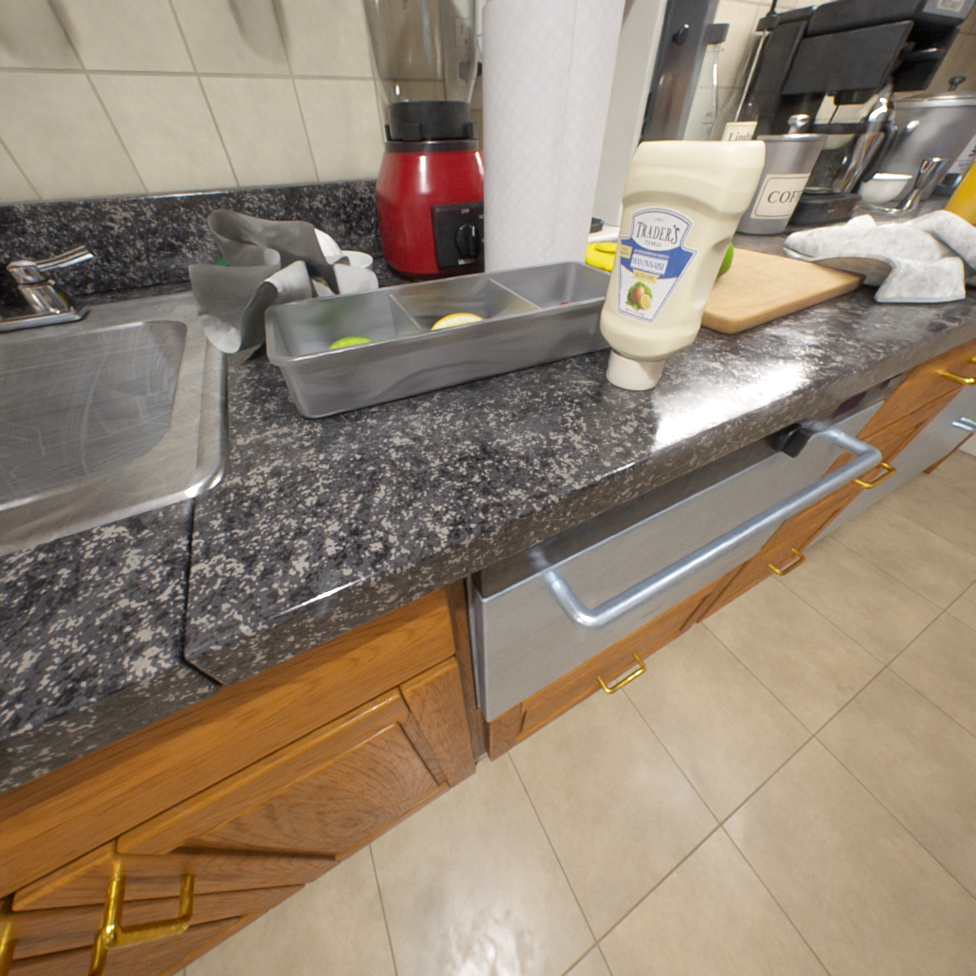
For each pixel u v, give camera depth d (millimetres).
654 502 321
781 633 1048
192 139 466
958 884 698
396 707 336
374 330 348
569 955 646
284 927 675
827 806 781
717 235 208
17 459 427
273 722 250
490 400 283
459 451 238
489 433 252
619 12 305
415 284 338
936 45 616
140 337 419
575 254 413
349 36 475
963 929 659
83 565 180
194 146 470
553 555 290
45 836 208
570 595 315
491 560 213
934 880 702
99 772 196
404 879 716
